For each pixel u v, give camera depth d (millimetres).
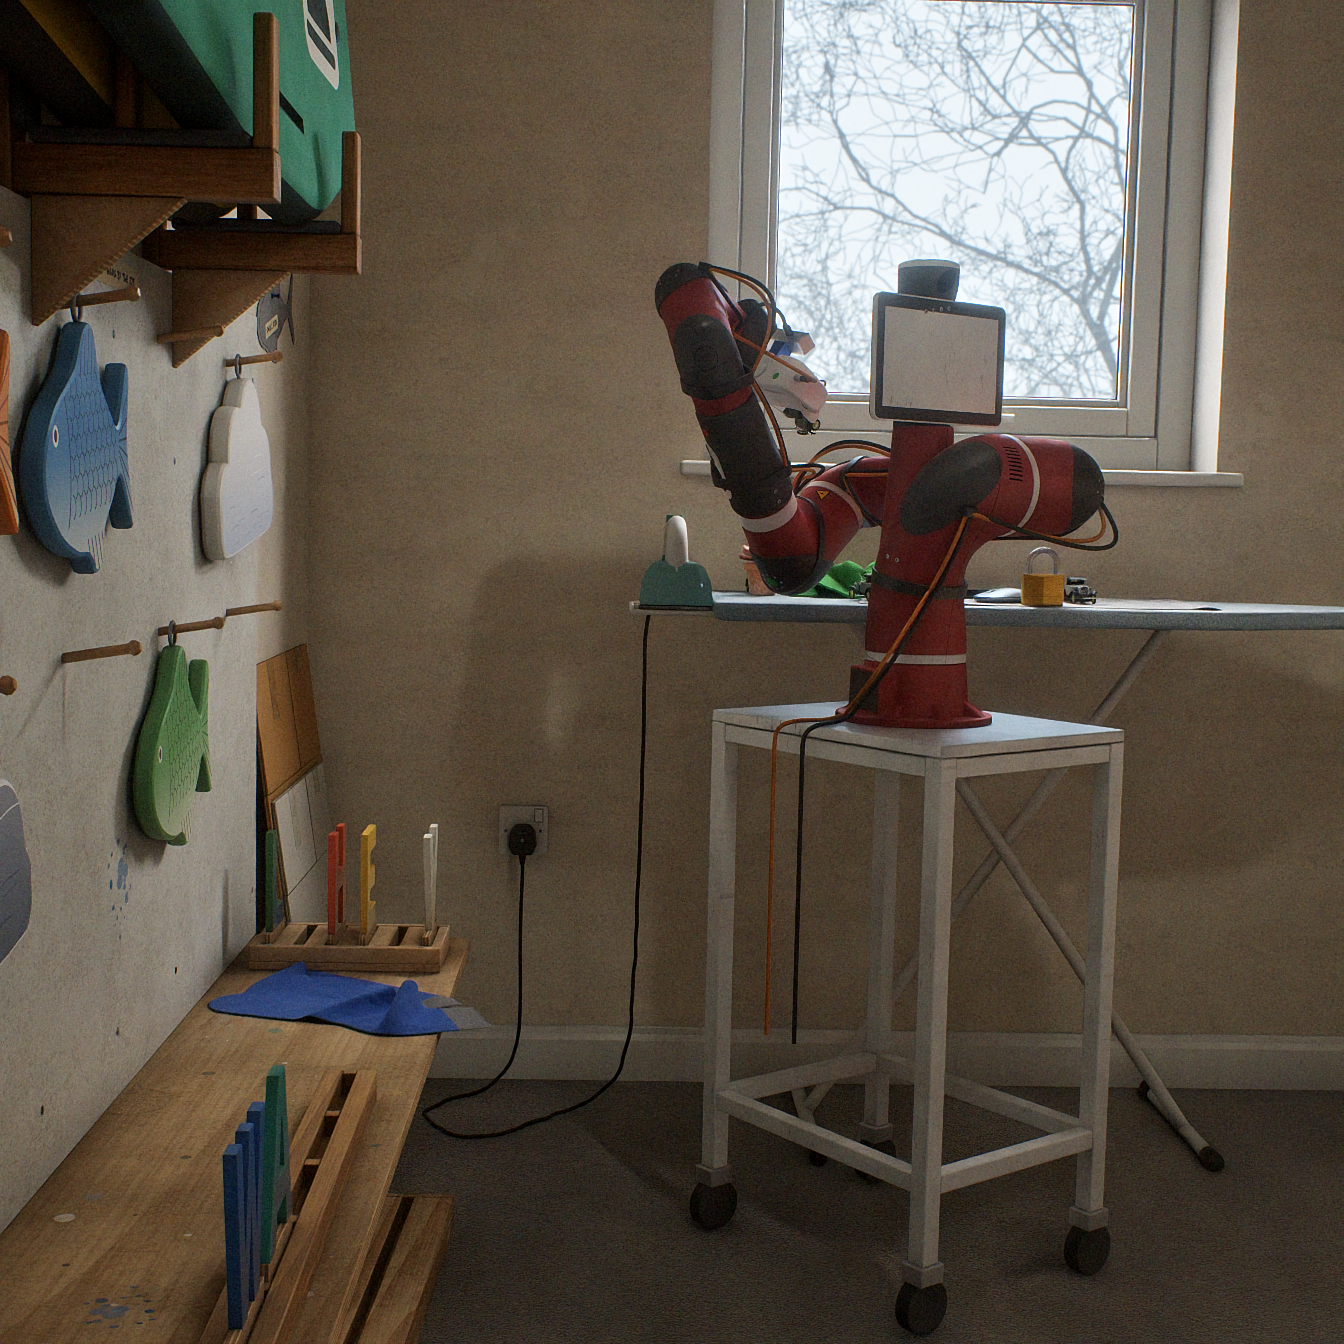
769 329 2526
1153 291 3358
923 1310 2293
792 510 2669
